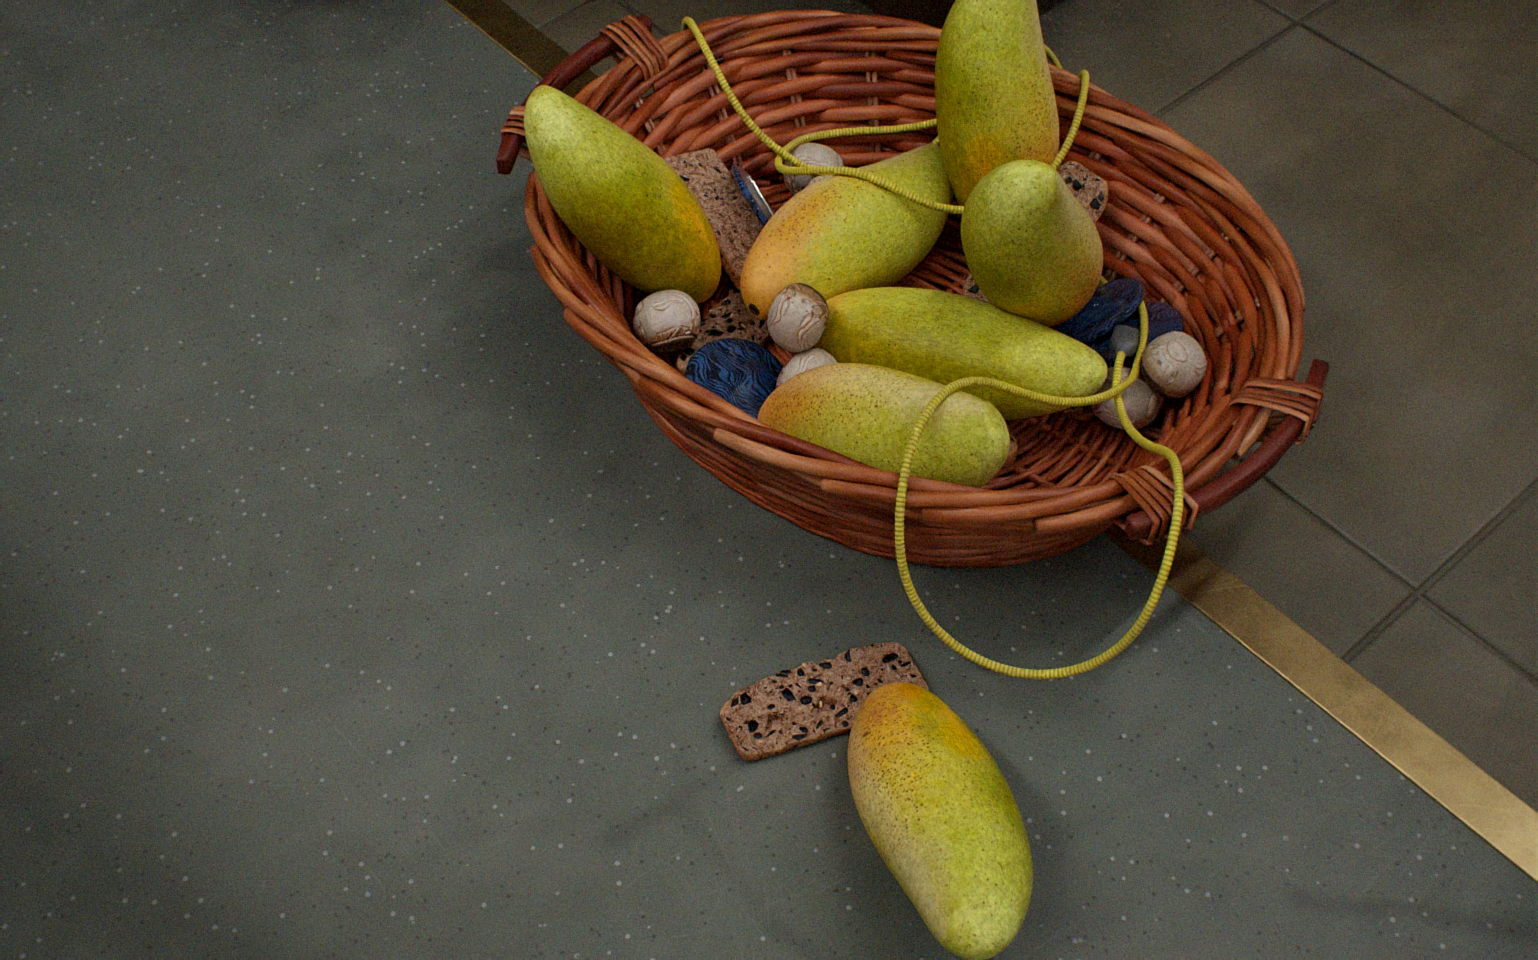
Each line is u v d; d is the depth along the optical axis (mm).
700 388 921
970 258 954
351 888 843
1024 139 1047
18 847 855
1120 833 864
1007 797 808
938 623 942
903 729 829
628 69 1092
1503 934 832
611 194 980
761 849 857
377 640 933
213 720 901
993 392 973
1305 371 1061
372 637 934
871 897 842
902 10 1260
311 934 828
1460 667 928
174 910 835
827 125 1143
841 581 960
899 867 791
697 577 961
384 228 1135
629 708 907
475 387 1048
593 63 1098
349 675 919
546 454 1015
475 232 1133
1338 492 1002
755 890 843
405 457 1013
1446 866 854
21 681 915
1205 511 874
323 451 1016
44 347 1066
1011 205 905
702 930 830
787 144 1123
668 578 960
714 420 912
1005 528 885
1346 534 983
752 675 921
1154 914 837
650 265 1016
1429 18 1285
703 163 1106
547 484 1001
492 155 1181
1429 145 1195
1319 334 1081
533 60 1244
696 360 1028
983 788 801
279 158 1178
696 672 922
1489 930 833
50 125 1198
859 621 943
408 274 1108
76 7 1282
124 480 1001
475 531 980
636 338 1040
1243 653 932
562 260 981
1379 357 1069
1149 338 1015
